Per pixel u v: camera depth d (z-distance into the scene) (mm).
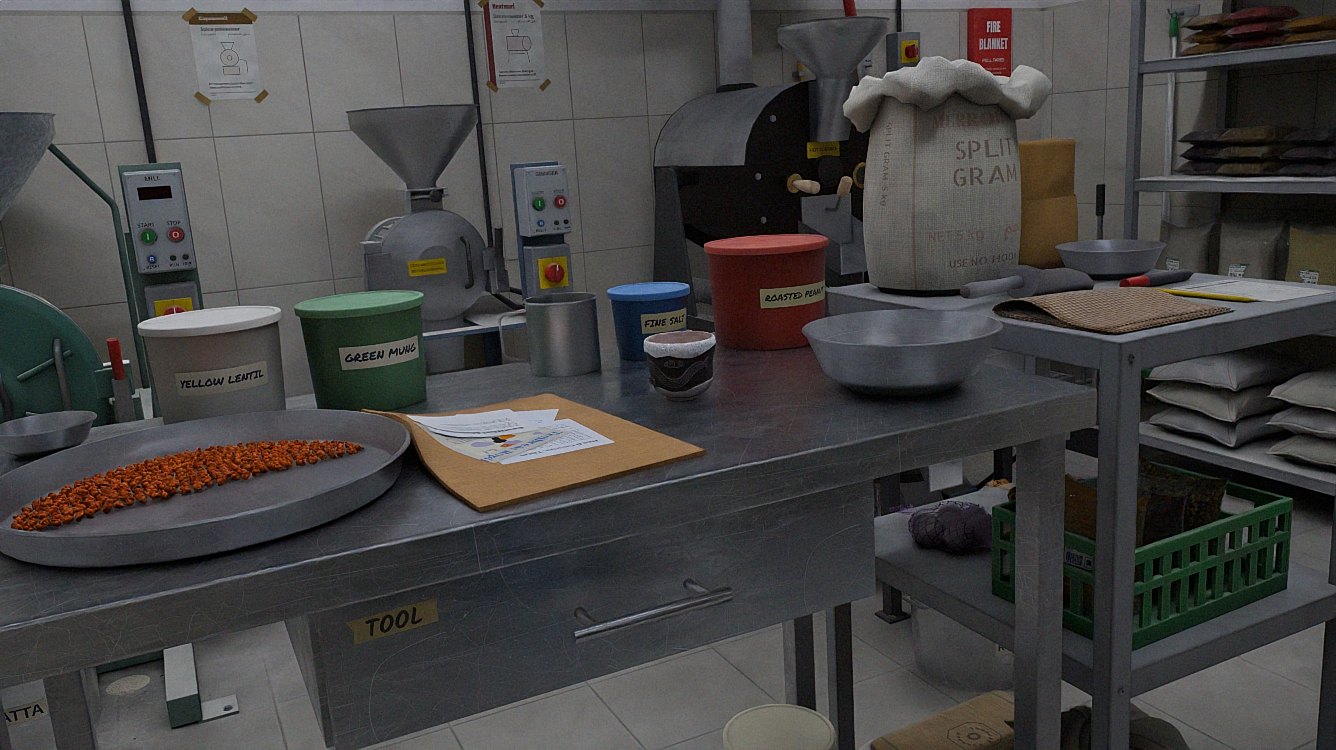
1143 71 3090
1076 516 1282
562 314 1227
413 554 755
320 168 2870
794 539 945
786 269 1296
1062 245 1521
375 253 2498
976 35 3746
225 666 2437
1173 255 3153
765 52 3424
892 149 1382
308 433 1016
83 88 2595
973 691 2130
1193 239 3102
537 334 1241
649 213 3334
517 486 837
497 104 3059
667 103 3299
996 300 1342
